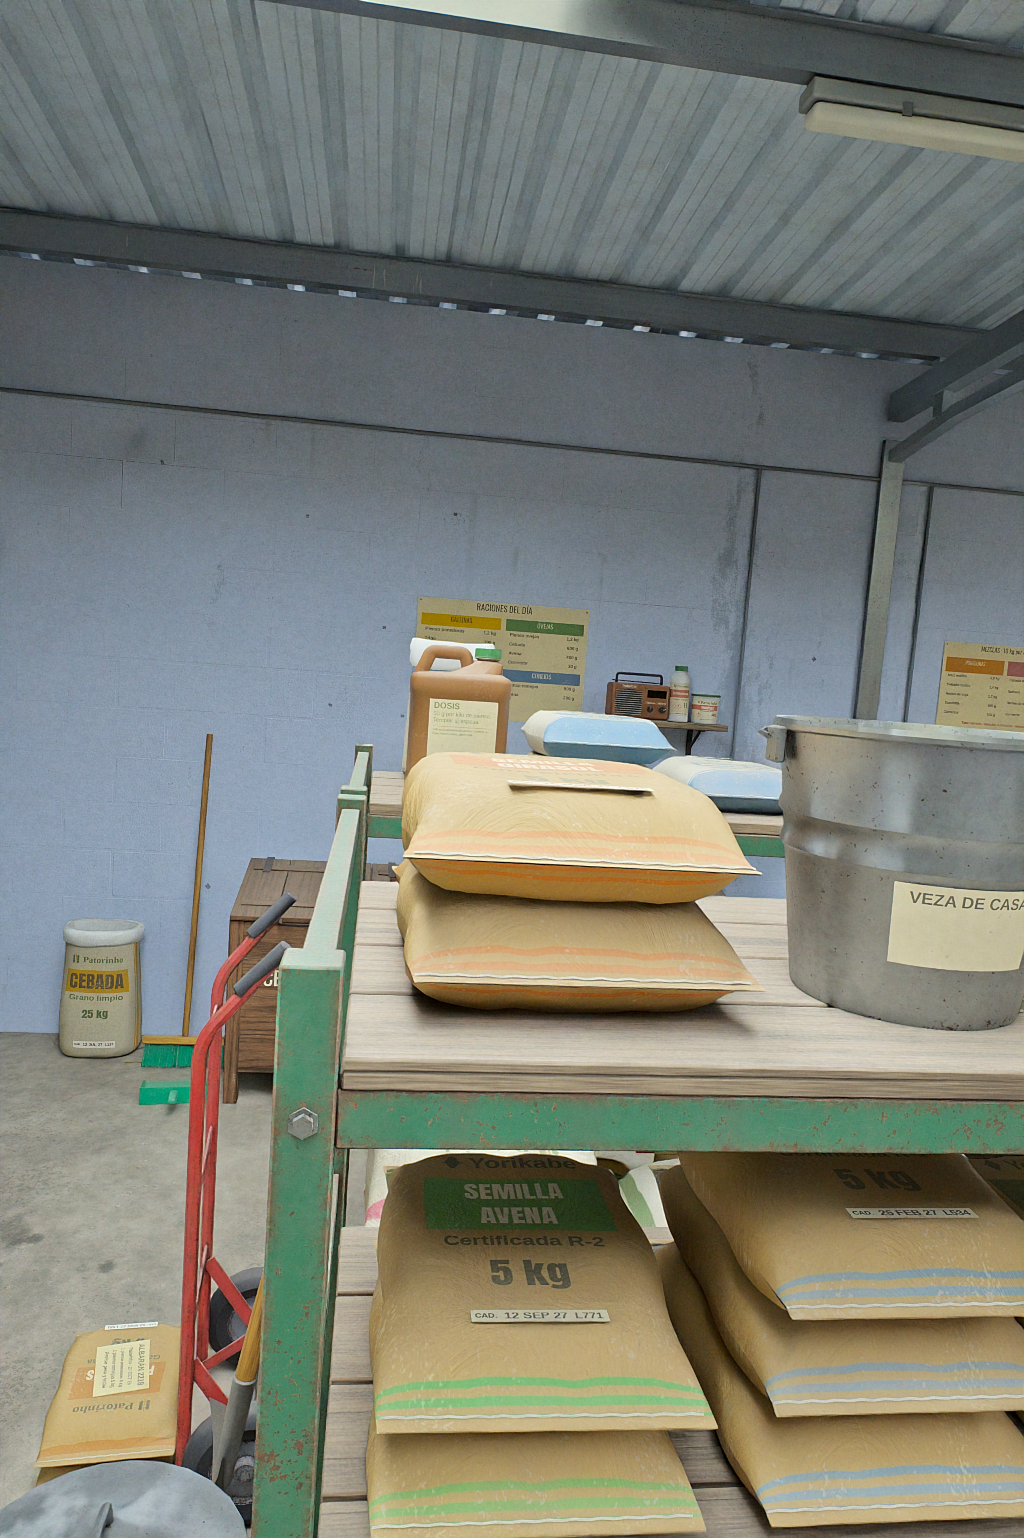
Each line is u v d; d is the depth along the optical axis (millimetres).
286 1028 619
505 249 3596
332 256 3672
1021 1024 792
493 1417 731
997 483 4449
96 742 4096
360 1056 633
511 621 4244
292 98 2788
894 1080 678
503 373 4132
